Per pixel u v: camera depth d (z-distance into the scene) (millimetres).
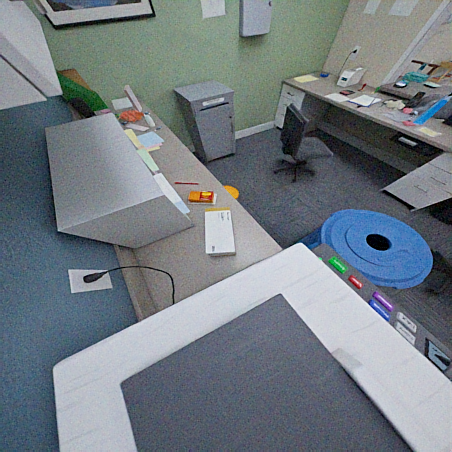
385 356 194
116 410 179
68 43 1121
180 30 1289
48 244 388
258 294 236
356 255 810
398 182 1656
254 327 192
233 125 1882
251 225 741
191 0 1181
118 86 1429
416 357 193
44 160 582
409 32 1423
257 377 169
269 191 1964
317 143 1723
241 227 737
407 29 1423
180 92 1553
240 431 150
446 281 1281
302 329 189
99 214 420
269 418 153
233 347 183
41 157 578
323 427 149
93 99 1336
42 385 238
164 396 164
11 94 165
